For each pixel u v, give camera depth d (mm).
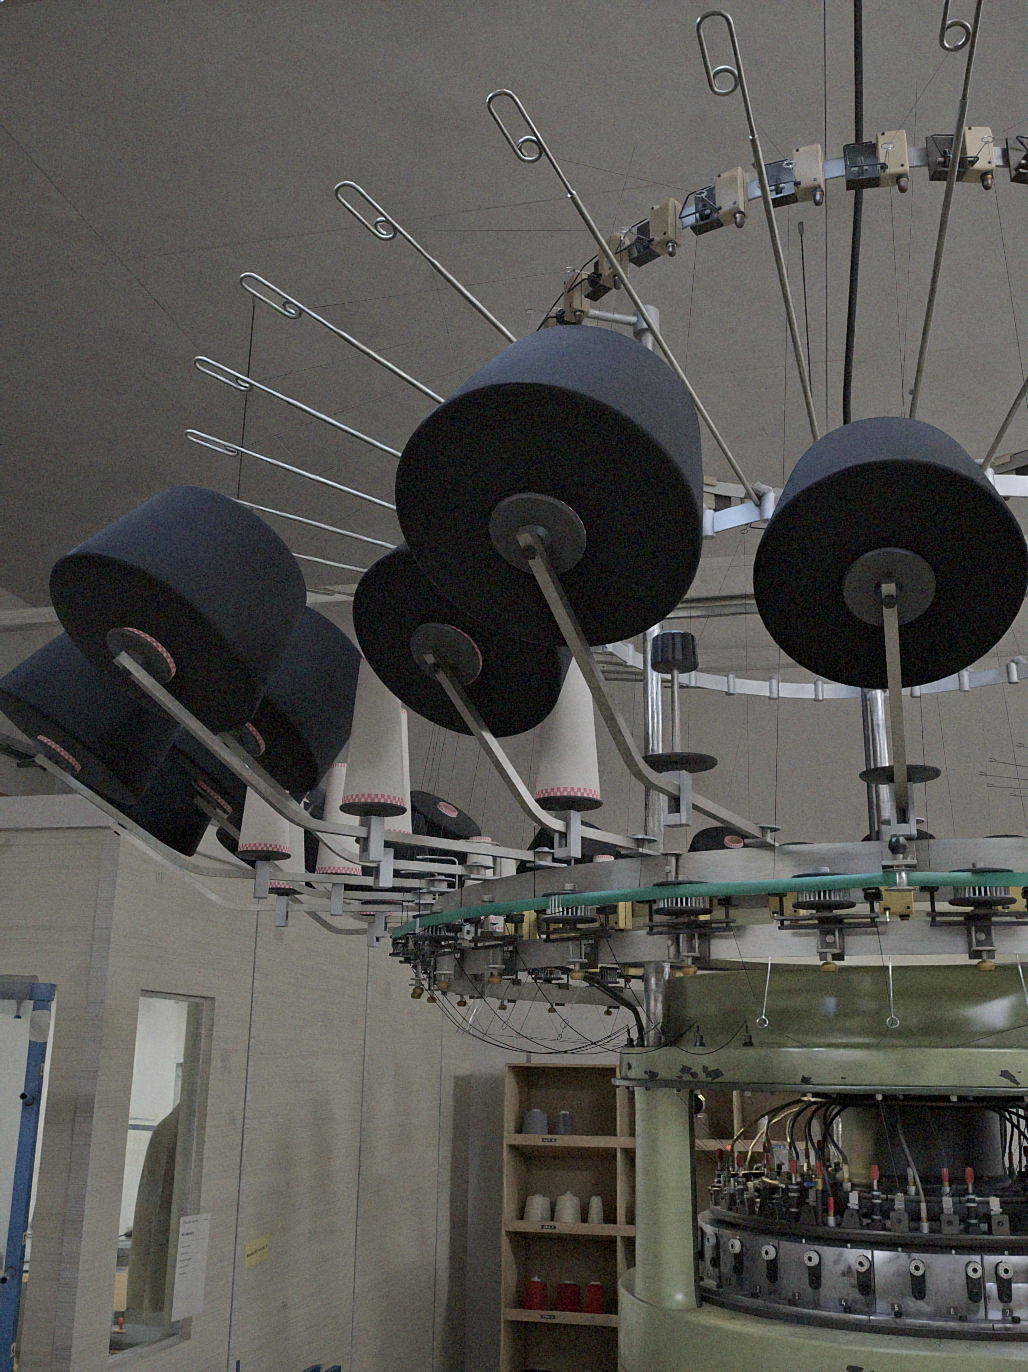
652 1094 1827
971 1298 1585
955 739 7155
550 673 1246
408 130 3977
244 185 4240
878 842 1365
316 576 7695
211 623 1220
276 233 4488
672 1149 1794
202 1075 4198
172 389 5554
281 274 4724
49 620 4611
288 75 3757
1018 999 1625
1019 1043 1607
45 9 3523
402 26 3571
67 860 3746
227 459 6202
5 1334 2326
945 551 1057
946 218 1368
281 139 4023
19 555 7436
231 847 2597
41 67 3734
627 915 1652
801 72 3714
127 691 1397
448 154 4081
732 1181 1890
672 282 4737
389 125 3956
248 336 5136
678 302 4861
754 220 4378
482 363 5312
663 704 7606
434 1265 6426
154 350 5247
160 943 3925
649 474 934
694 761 1177
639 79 3753
